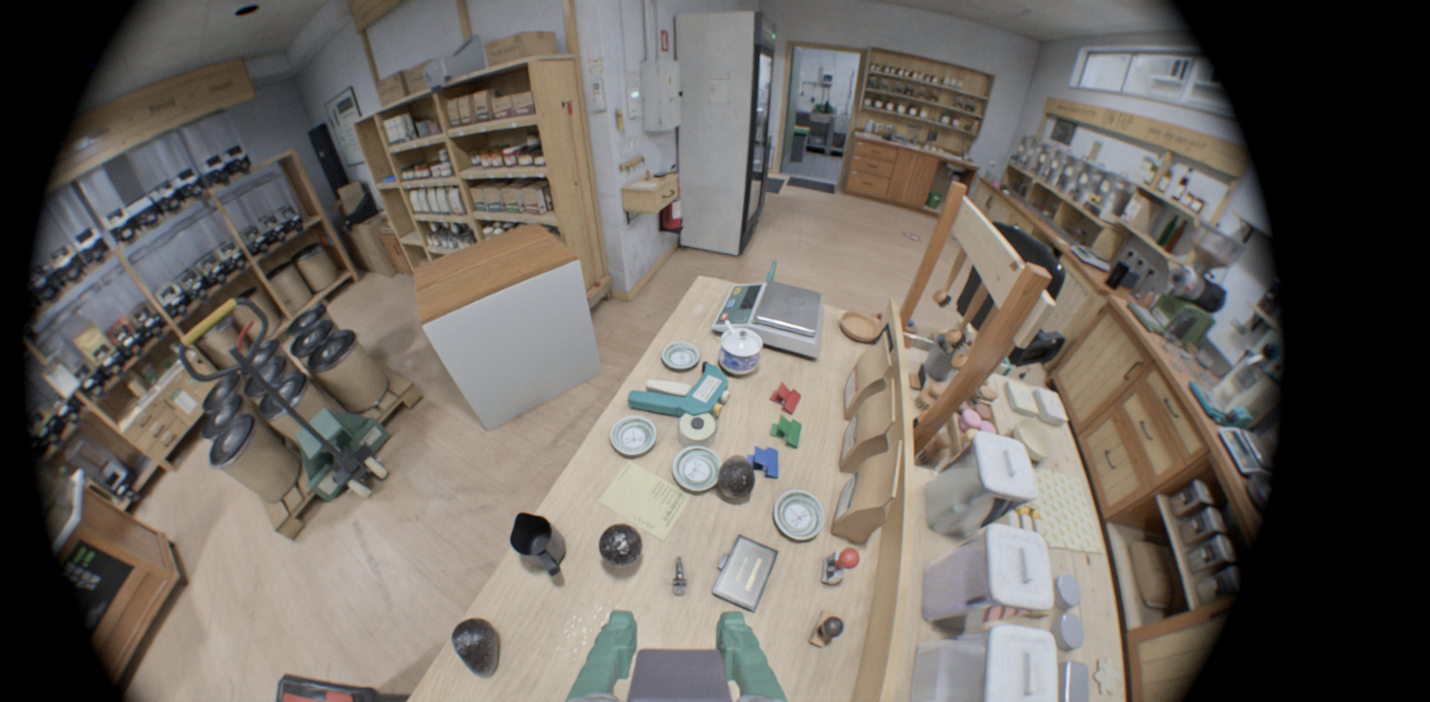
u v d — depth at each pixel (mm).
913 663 349
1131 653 479
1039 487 601
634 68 1734
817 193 4460
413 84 1638
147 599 641
